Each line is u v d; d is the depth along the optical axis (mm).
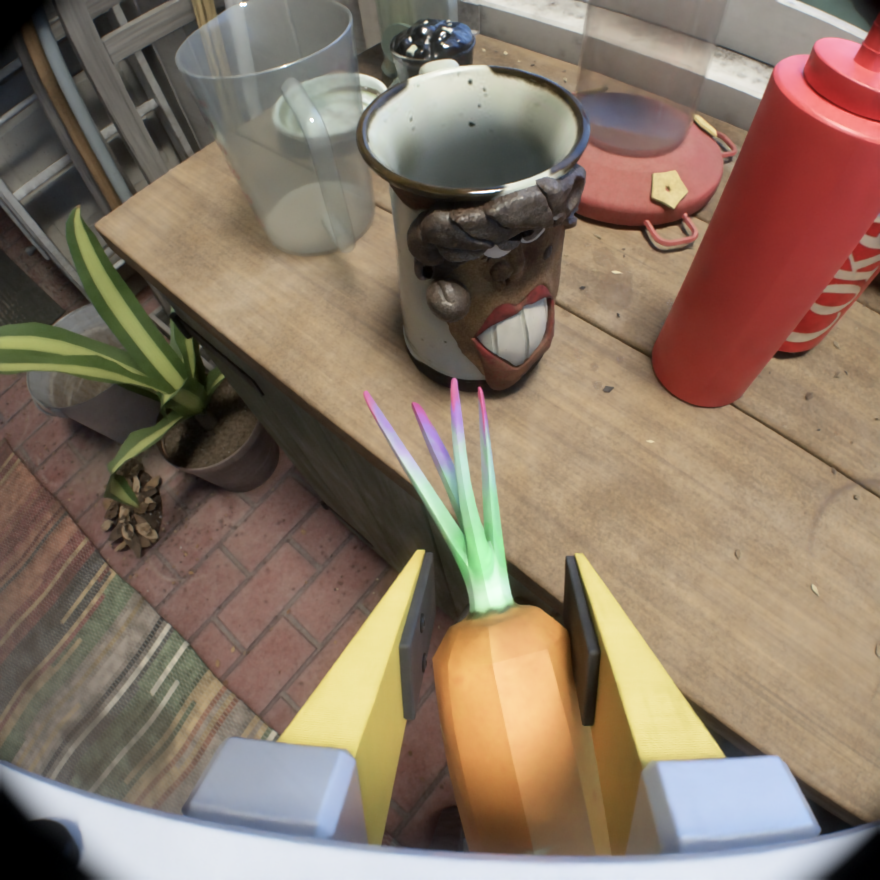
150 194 381
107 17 934
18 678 925
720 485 247
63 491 1137
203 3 666
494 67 207
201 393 865
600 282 313
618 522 241
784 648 209
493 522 108
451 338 244
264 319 311
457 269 203
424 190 169
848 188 146
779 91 145
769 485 246
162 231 358
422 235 181
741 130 390
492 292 212
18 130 949
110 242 365
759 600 220
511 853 83
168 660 943
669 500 245
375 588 1008
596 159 323
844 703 196
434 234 179
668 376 266
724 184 356
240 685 928
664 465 254
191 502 1112
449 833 644
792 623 214
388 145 200
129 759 858
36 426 1229
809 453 257
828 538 231
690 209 327
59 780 831
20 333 709
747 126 390
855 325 291
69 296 1448
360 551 1046
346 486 526
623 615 86
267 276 329
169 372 900
